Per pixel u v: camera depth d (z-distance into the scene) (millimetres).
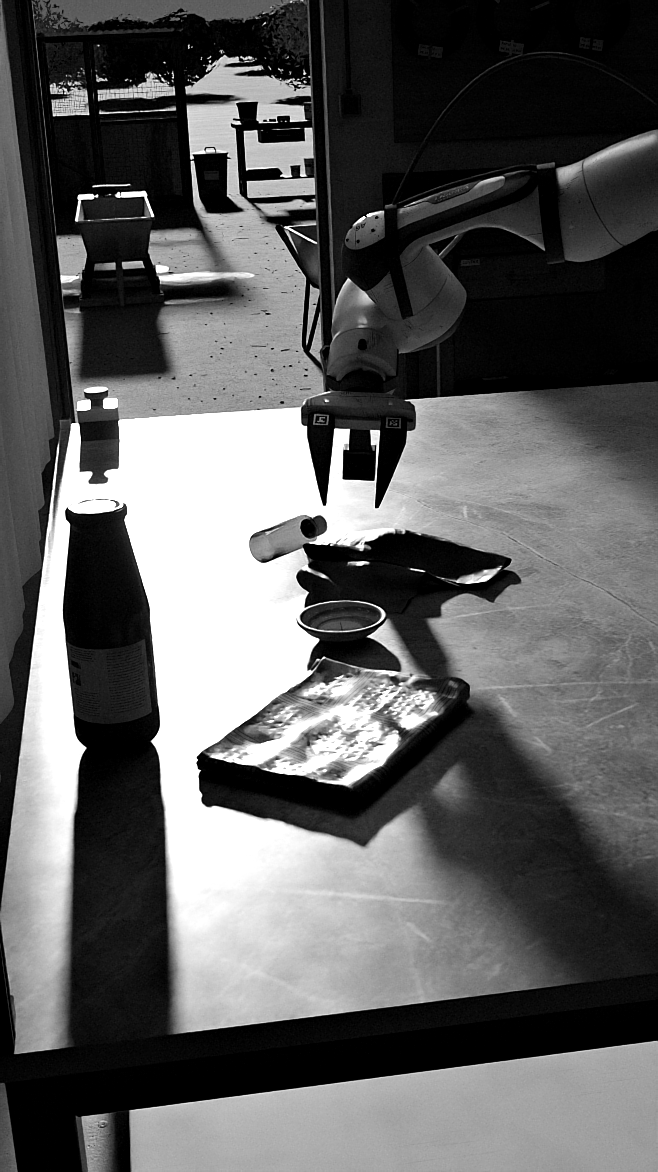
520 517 1920
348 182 5043
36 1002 957
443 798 1198
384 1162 1601
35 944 1021
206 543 1872
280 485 2117
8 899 1079
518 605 1612
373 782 1204
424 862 1103
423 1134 1640
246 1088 953
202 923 1037
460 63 4945
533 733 1306
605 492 2013
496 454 2231
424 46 4834
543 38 4887
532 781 1219
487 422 2430
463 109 4997
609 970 964
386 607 1614
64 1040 918
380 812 1180
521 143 5085
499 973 966
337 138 4987
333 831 1154
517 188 1639
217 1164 1609
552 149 5108
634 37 5002
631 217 1616
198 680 1452
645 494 1996
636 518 1895
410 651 1500
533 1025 970
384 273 1716
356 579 1672
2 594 1497
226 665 1485
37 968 993
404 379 5215
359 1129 1652
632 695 1374
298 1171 1593
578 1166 1583
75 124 16616
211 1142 1642
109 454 2332
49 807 1212
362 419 1733
